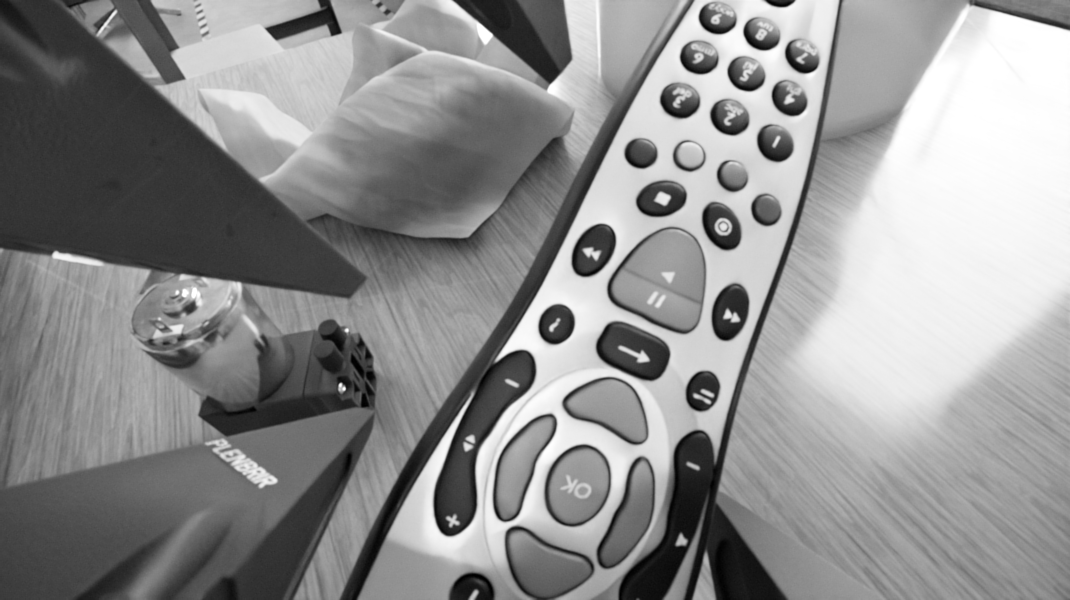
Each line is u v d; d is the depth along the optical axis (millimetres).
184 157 61
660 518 85
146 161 59
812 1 101
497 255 299
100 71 55
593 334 87
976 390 215
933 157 322
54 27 53
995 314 240
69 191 55
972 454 198
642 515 82
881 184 309
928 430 206
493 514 82
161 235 60
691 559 85
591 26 512
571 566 81
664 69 96
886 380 222
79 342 284
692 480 85
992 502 186
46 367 274
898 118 354
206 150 62
